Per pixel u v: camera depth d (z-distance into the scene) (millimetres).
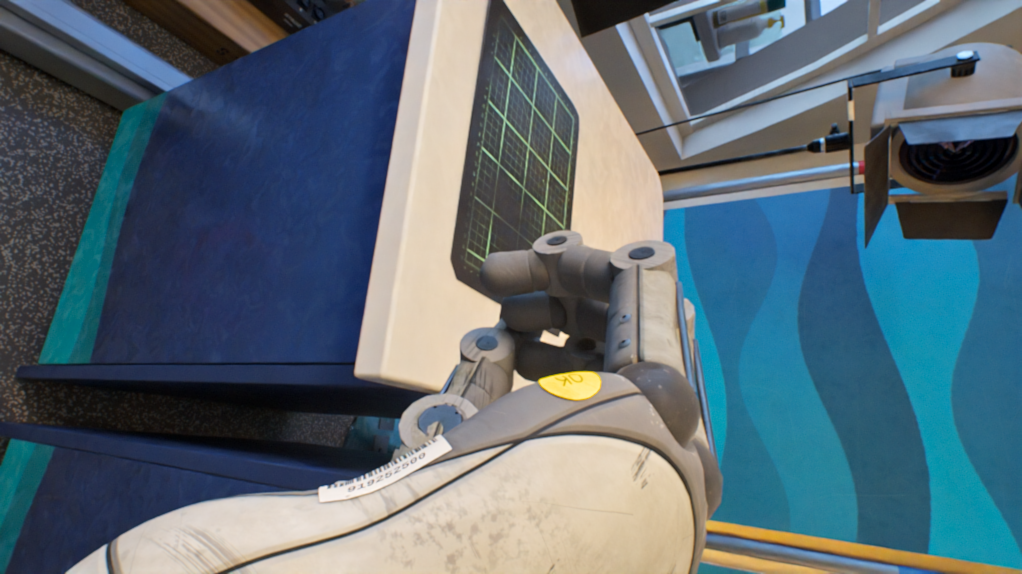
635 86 1598
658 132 1808
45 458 673
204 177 682
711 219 1648
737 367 1490
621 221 834
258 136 644
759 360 1468
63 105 870
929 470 1232
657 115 1721
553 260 158
